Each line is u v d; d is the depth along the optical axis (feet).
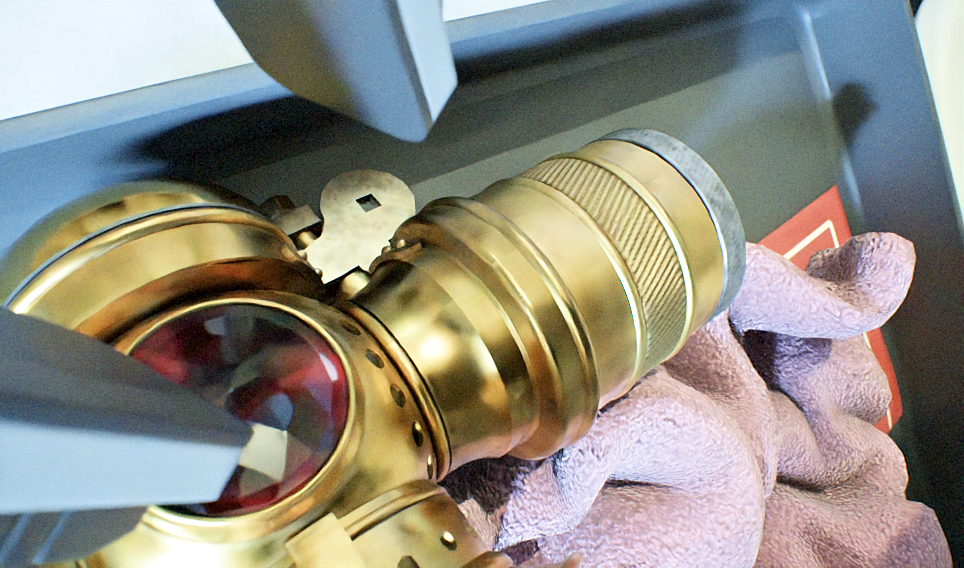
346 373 0.316
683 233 0.444
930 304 1.025
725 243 0.464
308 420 0.296
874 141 0.999
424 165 0.636
